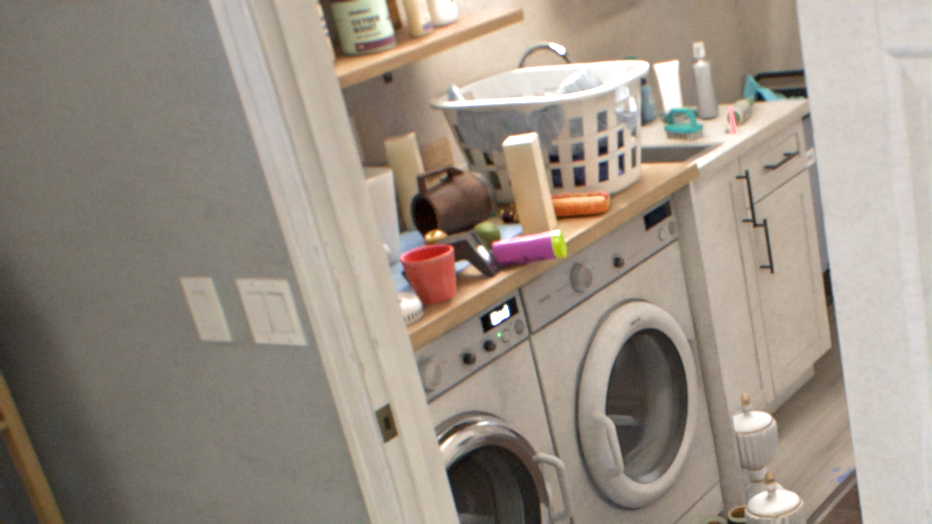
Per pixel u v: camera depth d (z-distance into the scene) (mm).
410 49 3563
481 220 3588
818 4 1770
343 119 2430
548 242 3261
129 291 2698
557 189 3685
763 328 4660
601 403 3636
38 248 2758
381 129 4012
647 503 3875
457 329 3223
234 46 2298
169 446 2851
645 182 3772
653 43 5089
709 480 4223
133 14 2386
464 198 3534
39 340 2884
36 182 2677
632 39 4980
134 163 2540
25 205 2719
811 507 4279
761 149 4550
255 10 2266
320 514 2738
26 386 2971
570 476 3638
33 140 2629
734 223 4464
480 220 3584
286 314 2527
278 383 2627
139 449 2899
